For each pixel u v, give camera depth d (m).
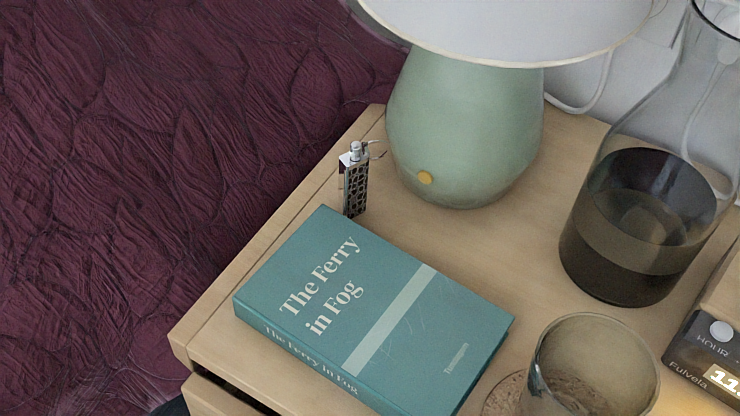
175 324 0.556
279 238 0.593
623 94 0.693
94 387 0.560
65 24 0.515
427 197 0.609
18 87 0.498
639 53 0.654
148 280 0.548
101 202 0.532
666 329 0.556
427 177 0.572
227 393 0.542
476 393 0.517
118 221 0.538
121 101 0.546
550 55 0.423
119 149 0.548
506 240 0.602
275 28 0.655
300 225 0.602
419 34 0.430
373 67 0.680
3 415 0.481
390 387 0.489
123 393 0.588
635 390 0.524
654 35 0.625
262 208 0.641
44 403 0.506
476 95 0.519
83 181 0.525
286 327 0.513
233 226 0.621
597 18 0.417
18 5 0.493
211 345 0.531
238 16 0.640
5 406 0.481
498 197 0.612
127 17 0.579
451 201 0.601
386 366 0.498
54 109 0.514
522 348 0.541
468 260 0.588
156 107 0.568
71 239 0.520
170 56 0.592
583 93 0.716
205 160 0.600
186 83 0.591
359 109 0.704
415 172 0.584
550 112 0.700
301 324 0.515
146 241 0.549
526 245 0.600
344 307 0.525
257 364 0.523
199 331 0.538
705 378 0.511
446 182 0.572
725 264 0.538
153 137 0.567
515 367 0.531
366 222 0.607
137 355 0.560
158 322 0.553
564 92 0.728
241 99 0.631
